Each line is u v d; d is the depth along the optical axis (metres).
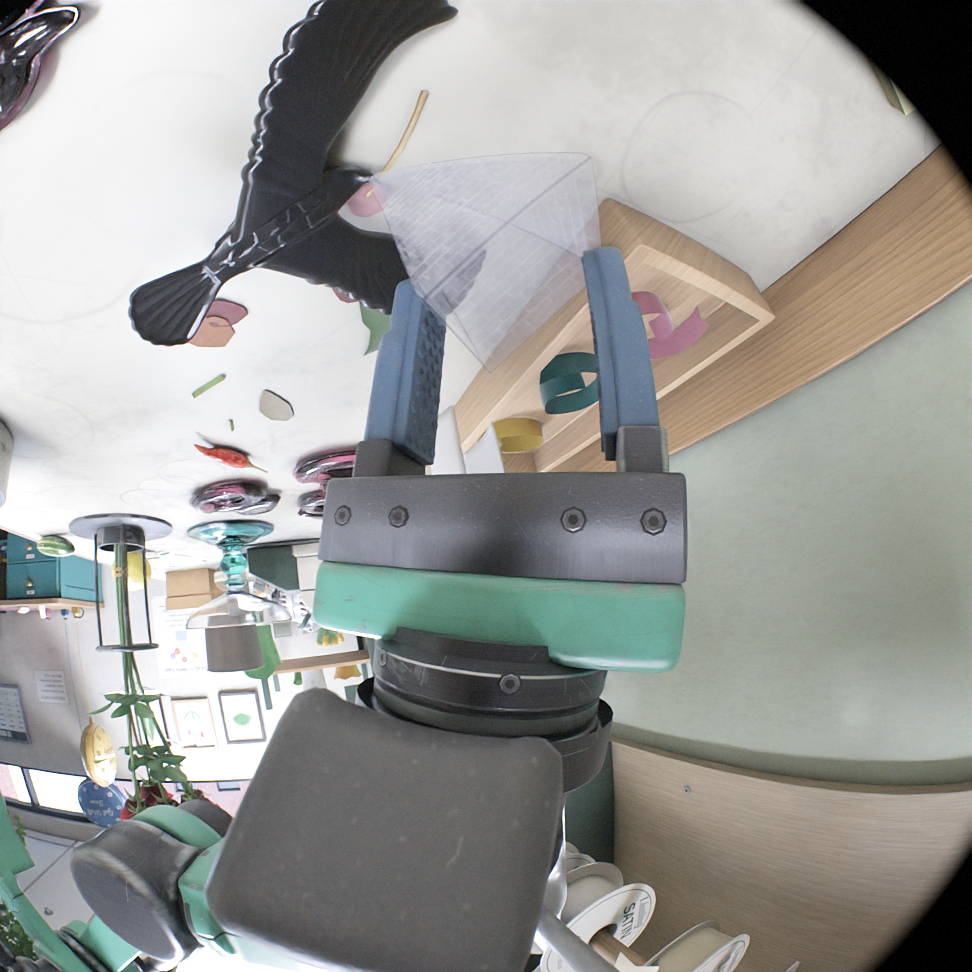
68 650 2.025
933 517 0.082
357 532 0.088
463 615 0.073
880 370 0.106
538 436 0.358
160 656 2.220
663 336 0.195
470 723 0.061
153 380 0.203
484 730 0.061
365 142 0.096
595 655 0.061
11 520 0.346
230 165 0.092
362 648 2.447
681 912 0.199
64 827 1.588
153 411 0.235
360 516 0.089
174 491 0.389
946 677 0.057
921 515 0.091
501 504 0.075
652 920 0.230
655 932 0.217
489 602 0.071
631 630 0.059
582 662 0.063
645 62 0.052
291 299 0.171
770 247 0.129
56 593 1.643
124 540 0.440
